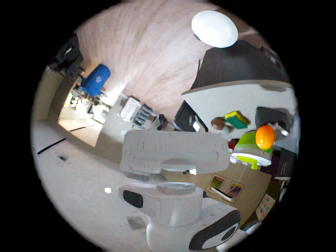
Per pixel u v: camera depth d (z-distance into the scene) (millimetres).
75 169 873
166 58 748
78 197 378
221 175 1931
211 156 111
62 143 953
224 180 1746
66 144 1128
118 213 715
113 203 903
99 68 1018
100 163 1981
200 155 114
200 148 117
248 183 1017
